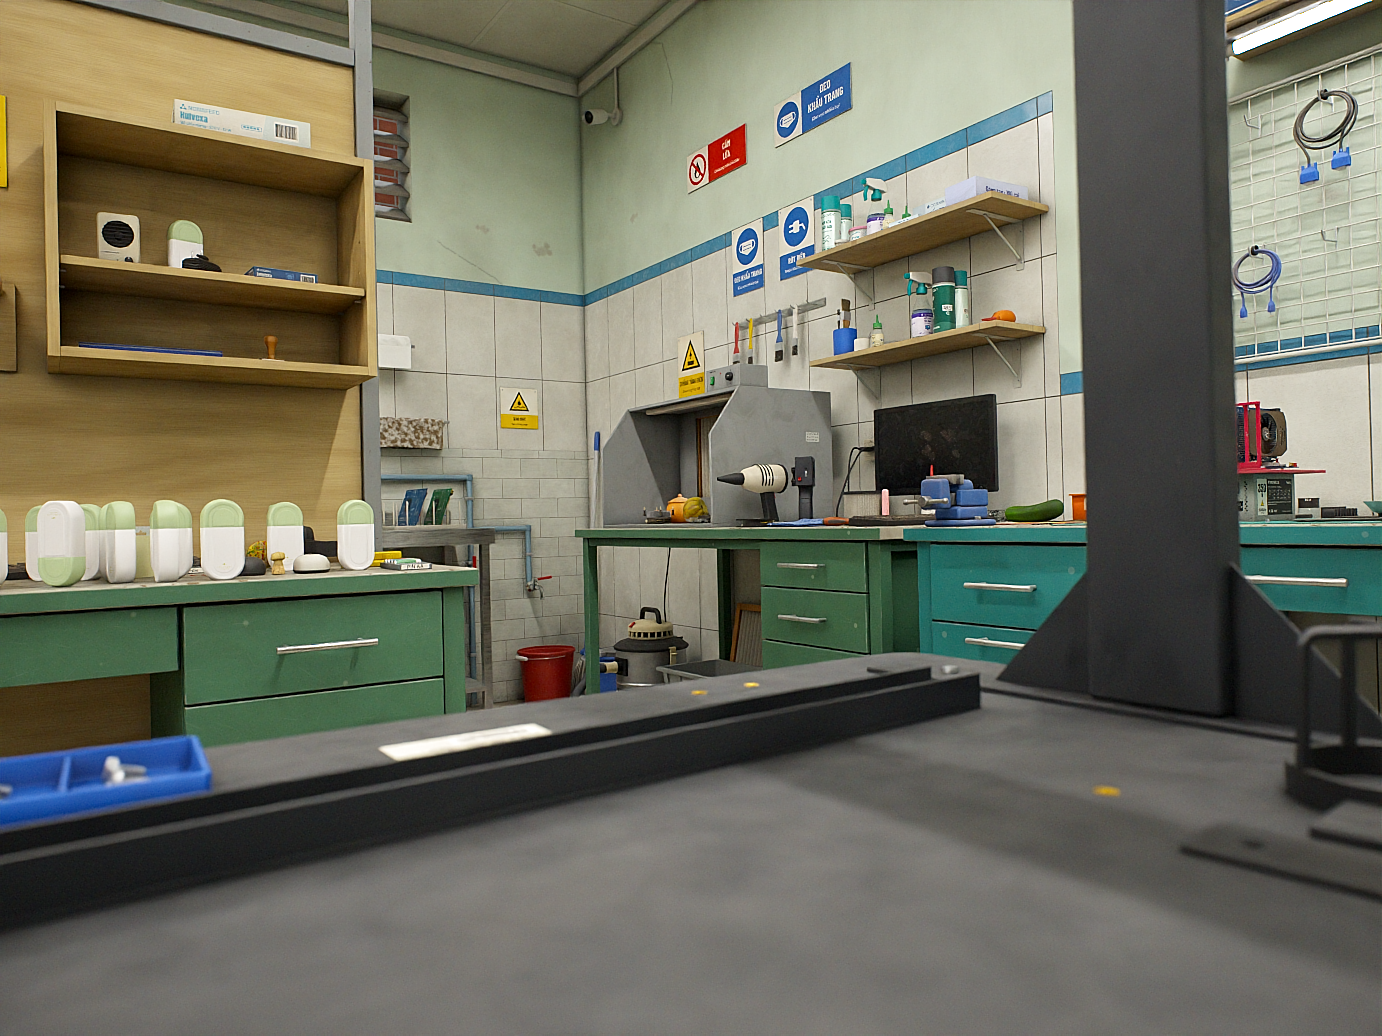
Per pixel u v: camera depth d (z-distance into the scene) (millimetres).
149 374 1938
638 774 431
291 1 4202
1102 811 381
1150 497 551
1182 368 534
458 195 4618
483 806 386
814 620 2440
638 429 3713
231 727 1526
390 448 4405
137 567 1670
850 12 3333
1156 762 452
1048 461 2706
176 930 289
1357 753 422
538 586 4647
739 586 3916
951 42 2969
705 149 4055
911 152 3111
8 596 1356
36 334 1891
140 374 1936
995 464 2717
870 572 2345
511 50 4692
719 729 460
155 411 2005
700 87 4089
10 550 1861
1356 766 422
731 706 514
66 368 1844
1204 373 524
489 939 277
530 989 247
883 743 502
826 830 366
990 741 501
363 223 2031
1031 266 2743
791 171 3606
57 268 1711
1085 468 585
